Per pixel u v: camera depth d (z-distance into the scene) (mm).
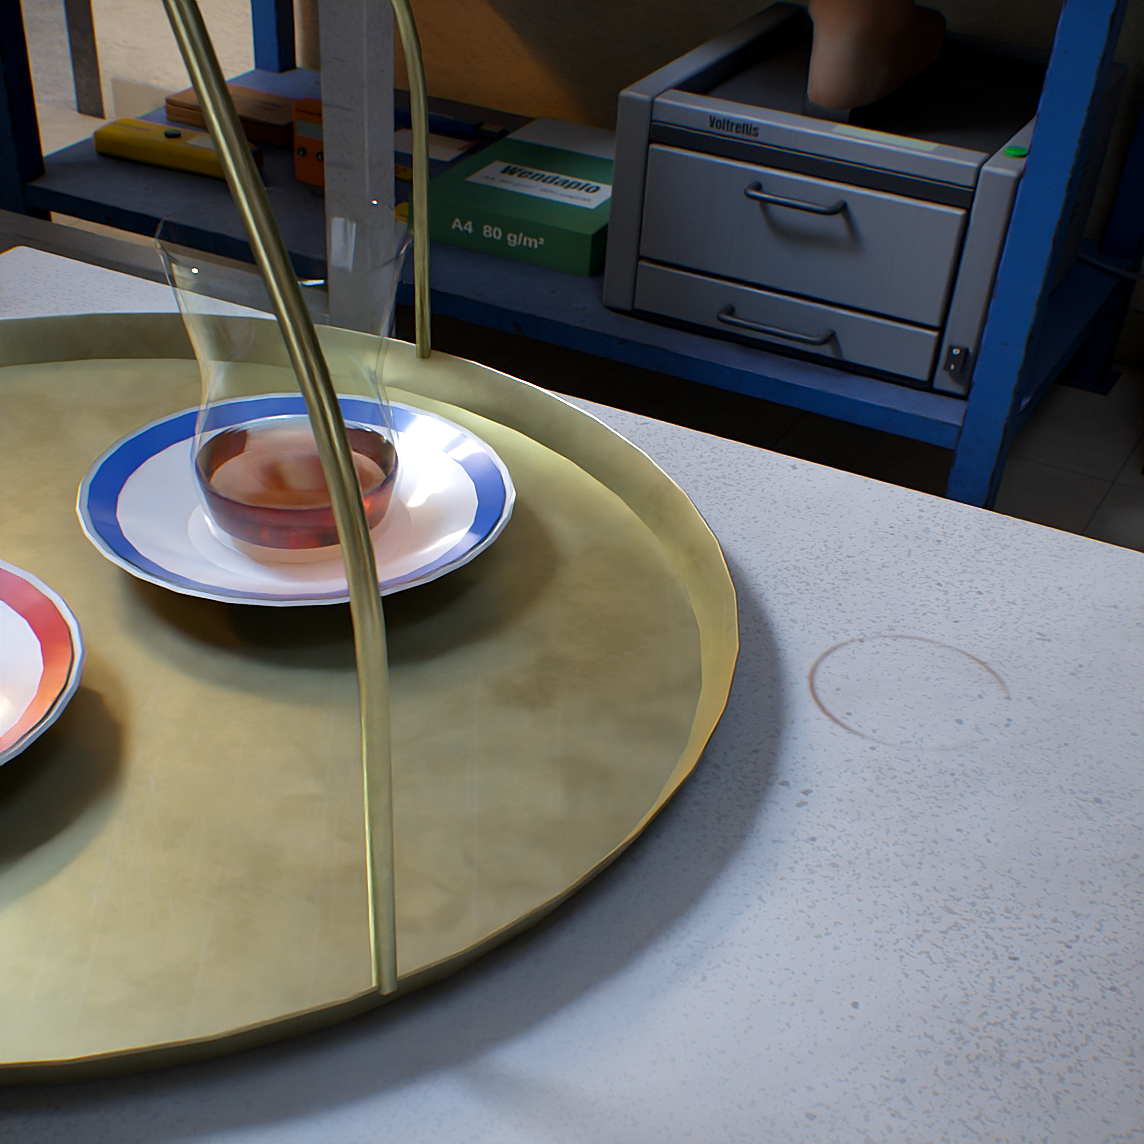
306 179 1968
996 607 467
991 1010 349
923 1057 338
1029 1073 336
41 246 1753
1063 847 390
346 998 321
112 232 2279
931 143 1538
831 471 522
